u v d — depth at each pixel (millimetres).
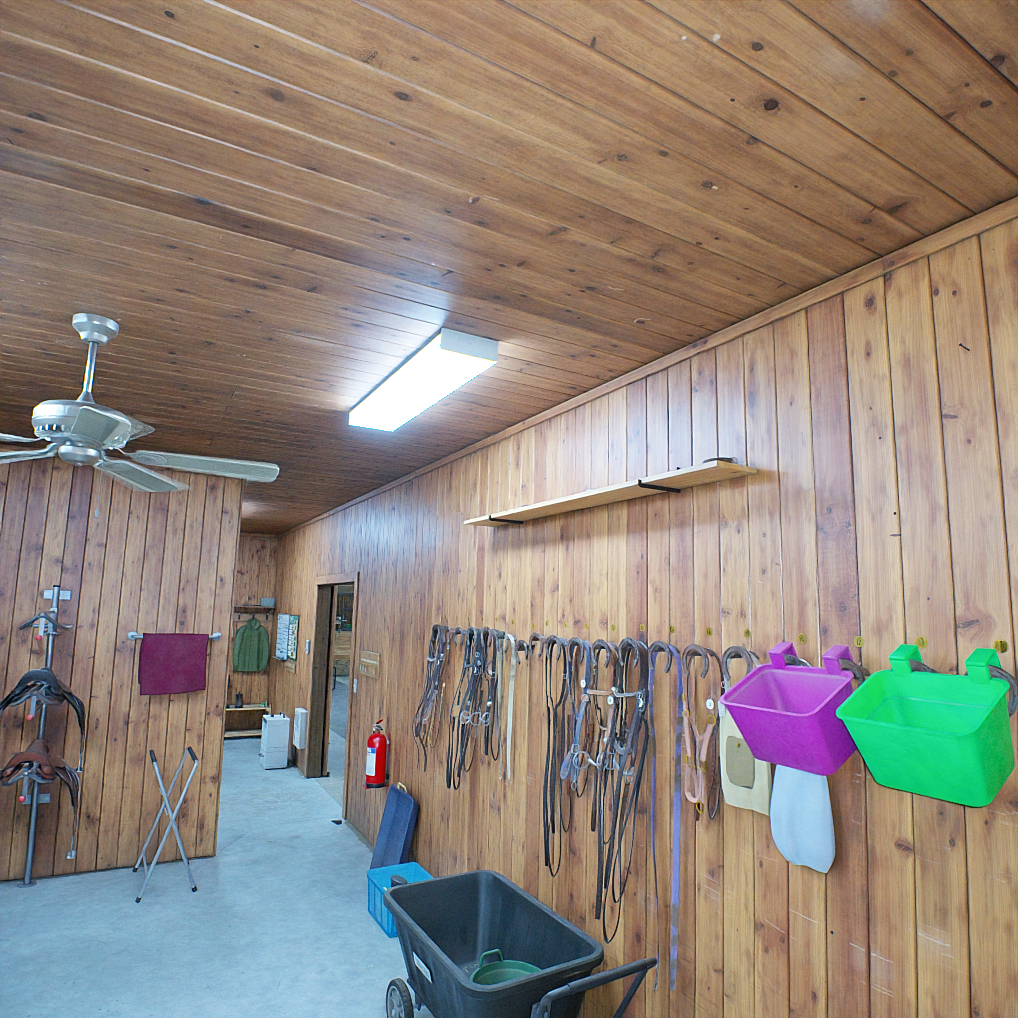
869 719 1605
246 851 4948
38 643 4435
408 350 2664
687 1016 2229
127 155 1510
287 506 7032
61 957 3335
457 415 3549
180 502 4982
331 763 7862
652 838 2402
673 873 2300
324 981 3249
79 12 1126
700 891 2240
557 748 3068
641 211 1691
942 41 1140
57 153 1502
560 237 1823
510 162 1517
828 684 1799
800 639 1996
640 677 2519
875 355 1865
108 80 1283
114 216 1758
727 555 2283
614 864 2452
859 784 1788
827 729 1654
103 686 4599
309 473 5222
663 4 1097
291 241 1873
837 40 1156
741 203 1643
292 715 8045
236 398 3343
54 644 4481
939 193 1566
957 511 1634
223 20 1146
